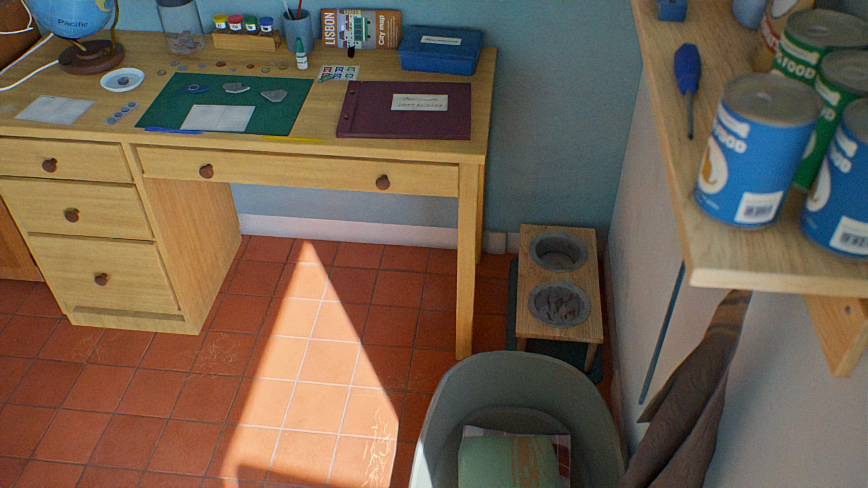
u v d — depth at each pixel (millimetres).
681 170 686
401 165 1627
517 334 1947
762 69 801
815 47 646
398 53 1796
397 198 2318
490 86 1773
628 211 1984
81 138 1653
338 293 2290
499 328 2177
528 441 1780
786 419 843
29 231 1912
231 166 1685
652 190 1686
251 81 1794
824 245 597
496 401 1938
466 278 1859
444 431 1849
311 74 1823
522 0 1834
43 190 1805
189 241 2055
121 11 1982
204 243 2161
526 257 2157
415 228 2394
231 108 1700
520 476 1704
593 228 2310
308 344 2139
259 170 1683
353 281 2329
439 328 2179
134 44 1950
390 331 2171
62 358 2104
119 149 1695
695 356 919
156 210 1845
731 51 859
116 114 1682
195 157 1679
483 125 1645
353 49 1884
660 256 1555
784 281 585
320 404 1979
